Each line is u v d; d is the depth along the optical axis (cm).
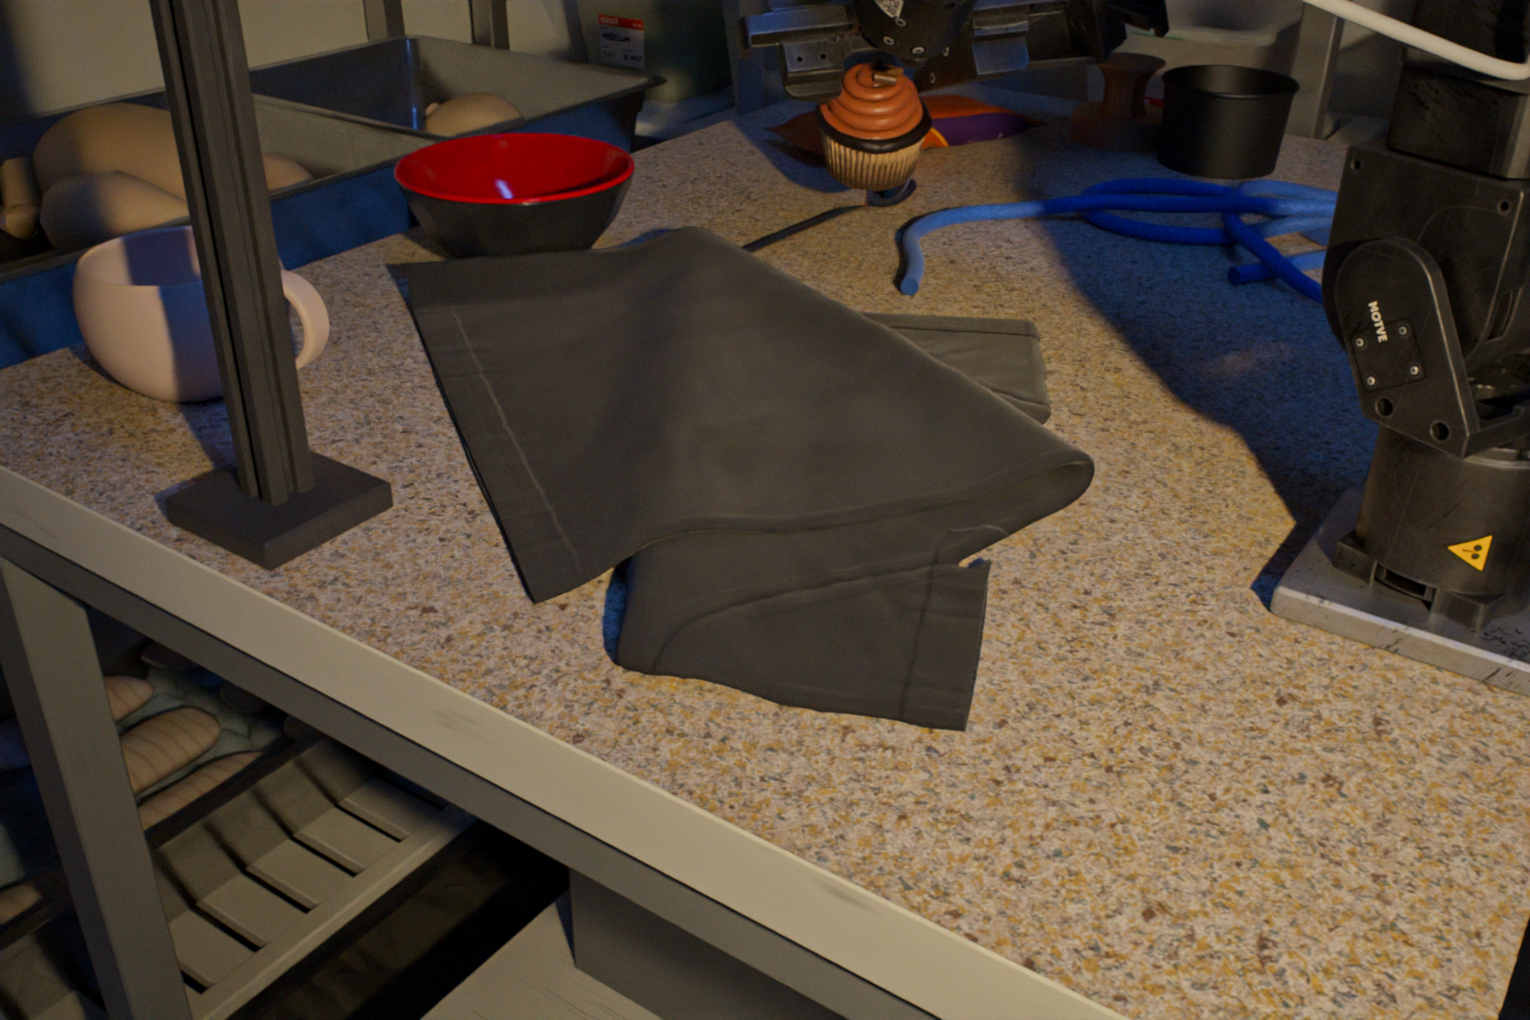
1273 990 35.1
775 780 41.8
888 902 37.7
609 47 156.6
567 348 68.2
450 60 136.0
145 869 76.8
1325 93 111.9
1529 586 47.4
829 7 70.3
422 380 66.0
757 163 97.8
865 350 65.1
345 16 147.3
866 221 87.1
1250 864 39.0
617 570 51.8
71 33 123.9
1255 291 77.4
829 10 70.3
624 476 54.6
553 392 63.9
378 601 49.8
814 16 70.1
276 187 104.6
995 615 49.5
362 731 52.0
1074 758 42.8
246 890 110.6
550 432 60.4
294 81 128.3
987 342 69.5
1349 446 61.2
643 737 43.4
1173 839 39.8
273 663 51.7
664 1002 100.5
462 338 69.2
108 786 73.2
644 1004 102.1
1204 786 41.8
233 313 49.5
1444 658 46.6
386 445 60.2
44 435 60.6
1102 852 39.3
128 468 58.1
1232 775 42.2
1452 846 39.7
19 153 109.3
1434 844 39.7
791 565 50.6
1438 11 42.2
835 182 94.1
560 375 65.5
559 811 44.9
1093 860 39.0
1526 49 40.3
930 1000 38.3
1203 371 68.0
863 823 40.2
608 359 66.8
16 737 117.3
